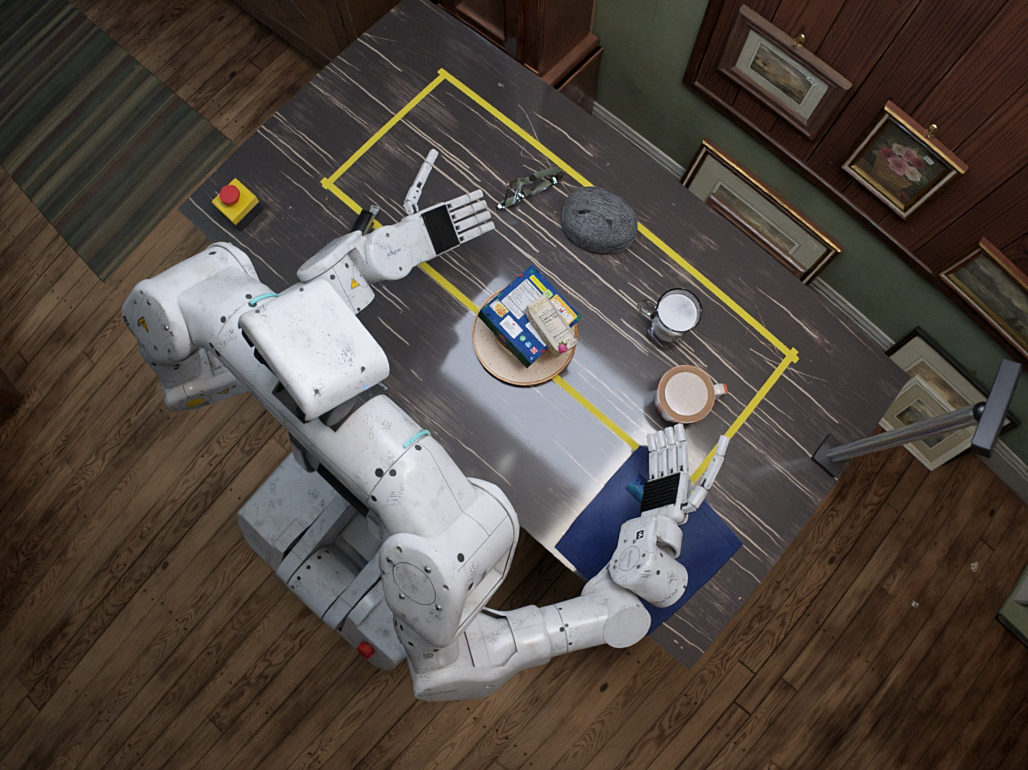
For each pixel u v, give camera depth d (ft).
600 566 4.240
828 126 4.829
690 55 5.245
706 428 4.428
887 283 5.863
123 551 6.456
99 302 6.977
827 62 4.344
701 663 6.328
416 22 5.025
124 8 7.785
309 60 7.584
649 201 4.737
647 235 4.686
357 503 3.908
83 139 7.369
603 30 5.888
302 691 6.228
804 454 4.400
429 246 3.748
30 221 7.172
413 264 3.642
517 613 3.424
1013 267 4.414
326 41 6.491
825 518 6.612
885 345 6.551
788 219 6.088
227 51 7.618
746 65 4.888
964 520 6.609
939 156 4.135
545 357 4.484
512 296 4.211
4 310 6.952
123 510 6.539
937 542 6.564
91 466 6.622
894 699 6.245
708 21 4.790
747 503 4.334
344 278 3.412
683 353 4.525
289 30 6.917
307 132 4.824
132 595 6.370
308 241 4.654
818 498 4.343
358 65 4.942
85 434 6.687
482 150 4.802
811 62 4.344
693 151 6.454
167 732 6.101
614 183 4.761
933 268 5.155
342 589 5.273
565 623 3.404
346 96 4.886
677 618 4.188
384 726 6.177
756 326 4.567
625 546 3.563
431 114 4.858
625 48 5.890
